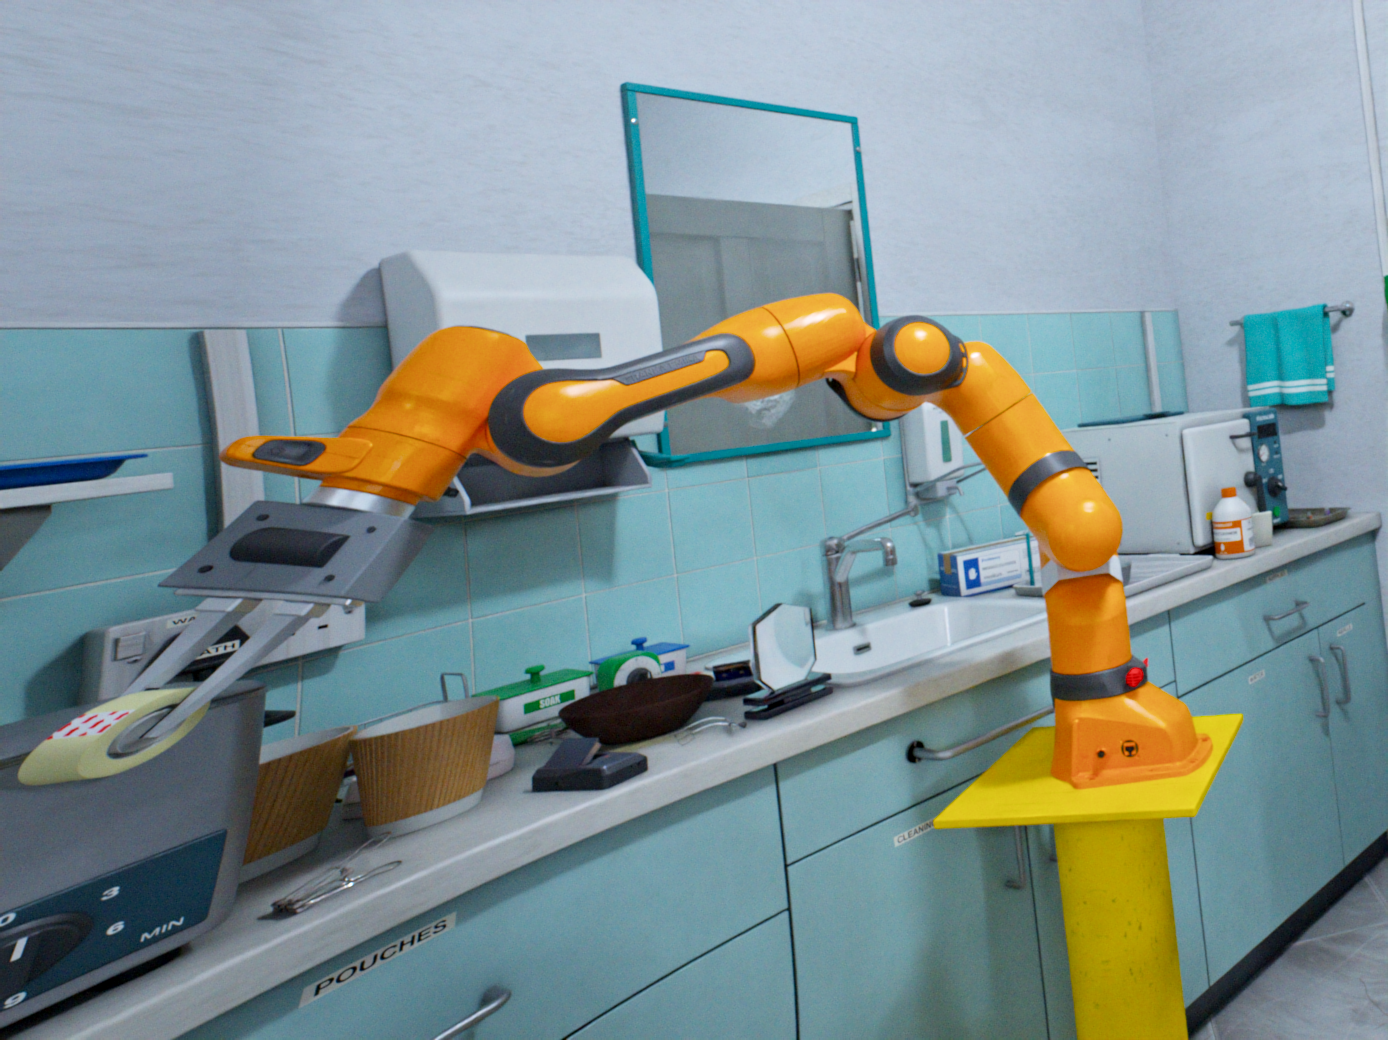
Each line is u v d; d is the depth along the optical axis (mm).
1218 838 2089
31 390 1381
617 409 1091
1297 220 2823
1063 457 1430
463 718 1205
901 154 2338
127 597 1403
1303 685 2388
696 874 1280
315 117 1548
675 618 1833
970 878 1602
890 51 2343
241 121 1504
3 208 1398
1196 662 2089
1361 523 2634
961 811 1354
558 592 1691
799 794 1395
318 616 1005
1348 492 2773
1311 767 2380
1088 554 1365
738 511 1945
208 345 1437
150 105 1465
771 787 1365
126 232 1435
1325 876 2381
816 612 2051
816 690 1505
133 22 1474
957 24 2509
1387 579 2721
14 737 1017
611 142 1837
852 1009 1426
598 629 1732
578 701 1437
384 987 1083
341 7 1588
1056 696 1442
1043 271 2652
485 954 1129
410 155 1612
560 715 1366
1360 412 2742
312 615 1000
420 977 1098
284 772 1180
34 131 1418
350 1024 1073
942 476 2158
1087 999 1412
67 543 1384
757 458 1986
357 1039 1077
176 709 970
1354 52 2705
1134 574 2140
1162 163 3073
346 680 1504
